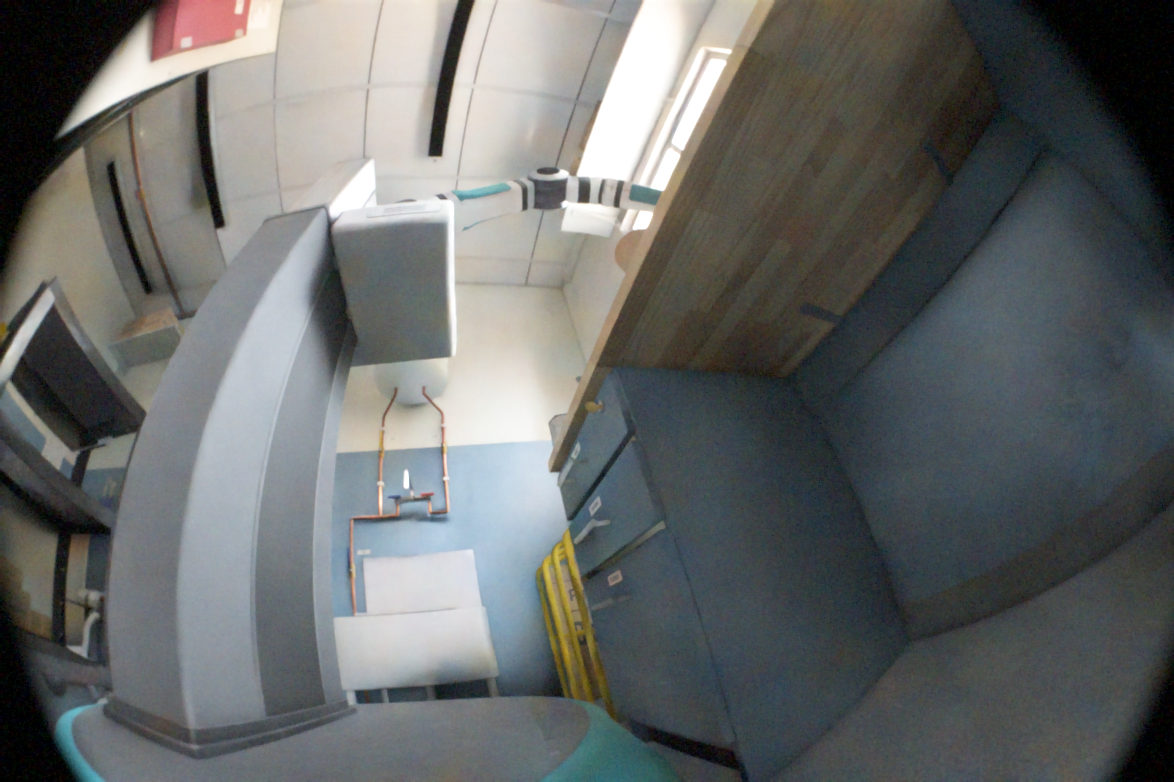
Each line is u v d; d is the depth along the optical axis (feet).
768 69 0.757
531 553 5.091
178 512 0.424
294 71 2.162
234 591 0.559
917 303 1.667
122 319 2.843
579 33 3.460
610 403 2.140
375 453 5.050
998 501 1.263
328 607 1.129
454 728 0.788
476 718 0.911
